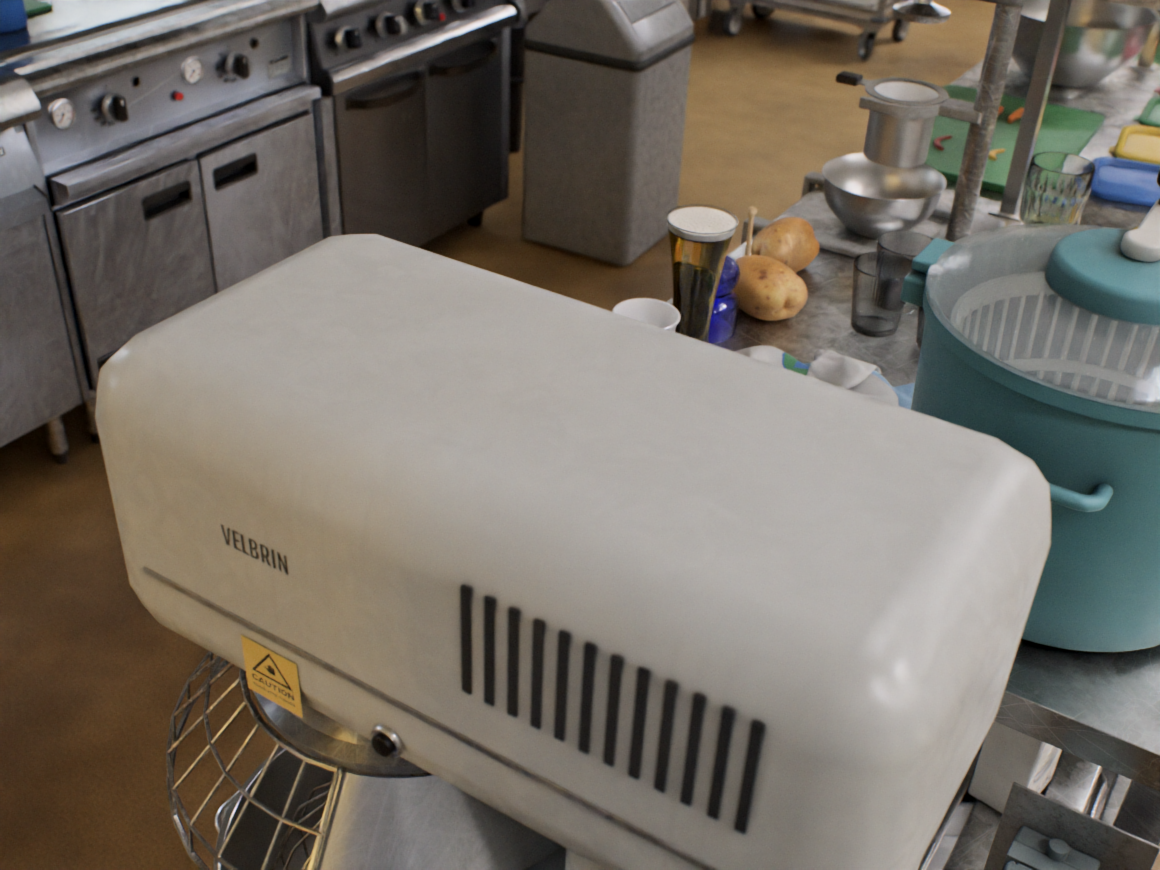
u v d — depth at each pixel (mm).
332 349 832
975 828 1448
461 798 927
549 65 3598
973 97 2421
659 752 675
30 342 2648
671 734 665
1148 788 1140
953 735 671
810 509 704
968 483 730
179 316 872
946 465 743
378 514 728
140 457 827
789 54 5600
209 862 2032
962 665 648
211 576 847
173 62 2787
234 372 806
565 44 3540
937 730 628
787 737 621
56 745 2223
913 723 611
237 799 1181
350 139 3261
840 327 1687
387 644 770
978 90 1763
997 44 1715
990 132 1784
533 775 748
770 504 706
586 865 814
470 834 924
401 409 775
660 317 1544
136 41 2632
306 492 753
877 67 5486
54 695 2320
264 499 772
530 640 693
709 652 637
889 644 622
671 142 3801
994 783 1453
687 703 647
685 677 644
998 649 717
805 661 619
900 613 639
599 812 729
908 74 5420
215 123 2854
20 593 2545
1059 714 1119
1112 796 1493
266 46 3001
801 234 1770
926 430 773
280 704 874
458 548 703
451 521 709
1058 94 2496
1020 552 716
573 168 3723
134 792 2143
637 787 701
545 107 3671
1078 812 1155
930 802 686
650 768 687
